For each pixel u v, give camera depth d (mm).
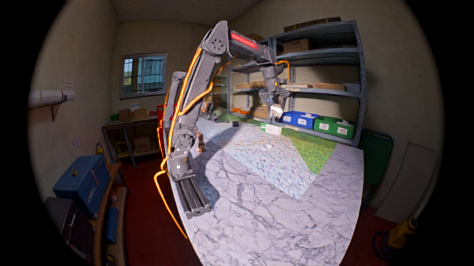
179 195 226
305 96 1335
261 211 221
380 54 433
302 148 535
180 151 268
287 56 994
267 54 415
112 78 1442
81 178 256
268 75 459
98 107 1027
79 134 527
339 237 100
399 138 382
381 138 577
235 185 315
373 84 608
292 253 108
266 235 158
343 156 406
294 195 257
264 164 421
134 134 1938
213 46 264
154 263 311
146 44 1708
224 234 164
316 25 656
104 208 342
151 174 1462
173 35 1995
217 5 1596
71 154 336
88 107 742
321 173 328
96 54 720
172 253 469
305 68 1253
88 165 396
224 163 433
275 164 417
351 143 630
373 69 565
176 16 1736
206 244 138
